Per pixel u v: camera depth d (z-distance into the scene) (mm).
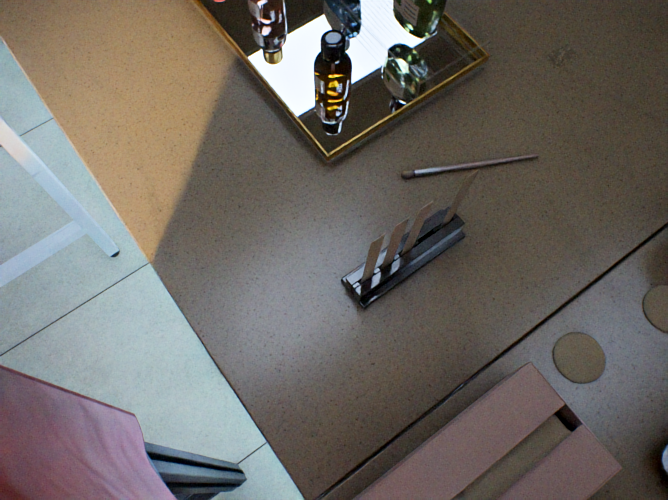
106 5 811
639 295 661
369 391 620
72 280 1632
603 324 648
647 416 612
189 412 1502
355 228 689
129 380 1531
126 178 711
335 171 717
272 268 670
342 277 660
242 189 707
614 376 627
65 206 1352
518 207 701
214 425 1491
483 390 621
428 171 709
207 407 1507
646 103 757
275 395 617
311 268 670
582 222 694
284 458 594
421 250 649
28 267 1440
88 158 721
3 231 1685
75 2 813
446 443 529
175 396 1517
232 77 768
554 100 758
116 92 758
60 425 432
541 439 550
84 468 433
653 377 627
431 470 521
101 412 532
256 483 1441
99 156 723
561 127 743
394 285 656
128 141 731
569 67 778
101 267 1646
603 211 700
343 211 697
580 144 734
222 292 659
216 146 729
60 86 761
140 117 744
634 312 654
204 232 686
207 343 637
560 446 529
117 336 1574
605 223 694
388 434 604
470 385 623
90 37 790
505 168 720
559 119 747
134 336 1574
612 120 747
